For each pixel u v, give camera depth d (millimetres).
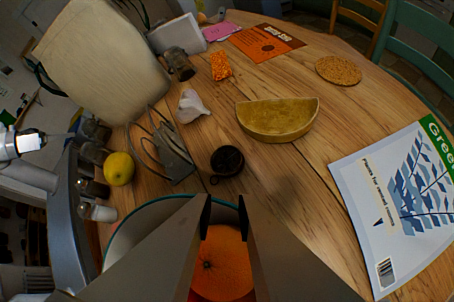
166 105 370
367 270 129
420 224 114
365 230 148
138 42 277
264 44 350
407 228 123
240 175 240
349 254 148
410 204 131
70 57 184
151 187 287
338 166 191
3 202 1161
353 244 151
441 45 116
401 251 116
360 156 184
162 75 363
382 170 164
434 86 676
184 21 331
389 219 139
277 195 211
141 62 296
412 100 175
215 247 112
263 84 296
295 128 209
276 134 216
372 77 221
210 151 274
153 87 351
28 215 1427
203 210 75
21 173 340
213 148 274
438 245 87
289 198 204
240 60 351
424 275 85
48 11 714
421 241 105
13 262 895
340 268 146
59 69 180
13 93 763
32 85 1057
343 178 183
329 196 186
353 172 180
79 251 322
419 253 100
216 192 242
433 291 65
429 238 100
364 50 1085
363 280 127
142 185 297
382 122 189
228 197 233
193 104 274
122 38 245
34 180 397
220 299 101
